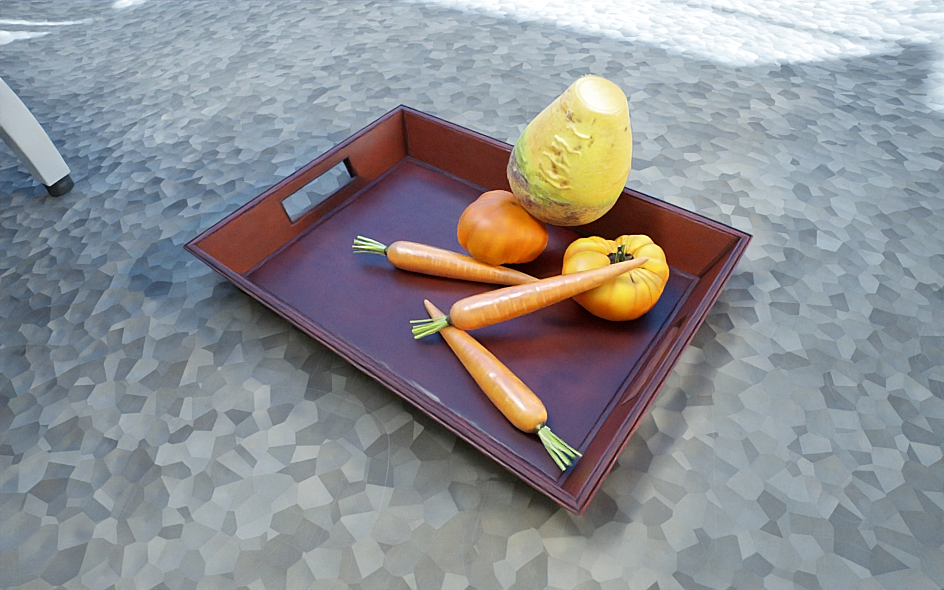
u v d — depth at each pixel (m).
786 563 0.396
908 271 0.588
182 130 0.854
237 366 0.541
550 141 0.502
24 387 0.532
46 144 0.713
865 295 0.567
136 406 0.513
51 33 1.209
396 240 0.641
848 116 0.810
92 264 0.653
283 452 0.477
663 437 0.472
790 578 0.388
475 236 0.556
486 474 0.456
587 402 0.487
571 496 0.377
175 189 0.746
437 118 0.715
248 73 0.975
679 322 0.514
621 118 0.488
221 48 1.067
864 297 0.565
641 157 0.745
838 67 0.924
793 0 1.146
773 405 0.487
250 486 0.457
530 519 0.430
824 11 1.101
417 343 0.539
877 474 0.436
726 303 0.568
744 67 0.918
